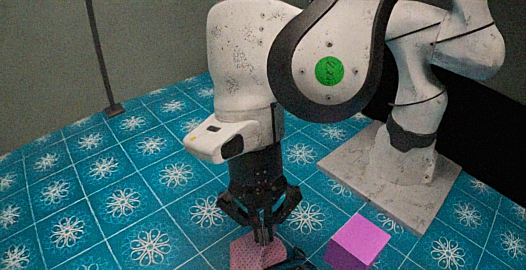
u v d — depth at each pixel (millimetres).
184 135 783
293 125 840
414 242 529
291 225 565
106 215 552
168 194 613
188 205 593
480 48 404
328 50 214
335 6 214
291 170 691
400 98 565
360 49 217
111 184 623
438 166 689
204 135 326
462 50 425
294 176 676
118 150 720
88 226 524
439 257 497
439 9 456
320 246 526
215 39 306
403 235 544
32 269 422
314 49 216
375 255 428
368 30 216
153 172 664
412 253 509
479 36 399
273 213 429
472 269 467
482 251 498
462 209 594
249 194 390
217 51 309
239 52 302
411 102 539
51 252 461
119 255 482
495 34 393
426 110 527
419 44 477
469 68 435
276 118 344
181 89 991
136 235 522
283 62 228
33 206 542
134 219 552
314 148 760
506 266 460
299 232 552
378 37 219
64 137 752
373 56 221
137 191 613
